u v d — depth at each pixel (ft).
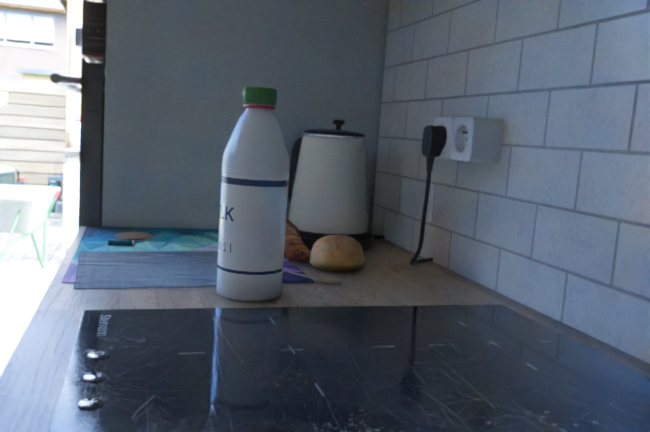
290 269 3.184
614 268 2.290
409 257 3.775
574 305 2.491
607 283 2.322
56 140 25.988
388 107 4.389
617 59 2.307
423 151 3.271
